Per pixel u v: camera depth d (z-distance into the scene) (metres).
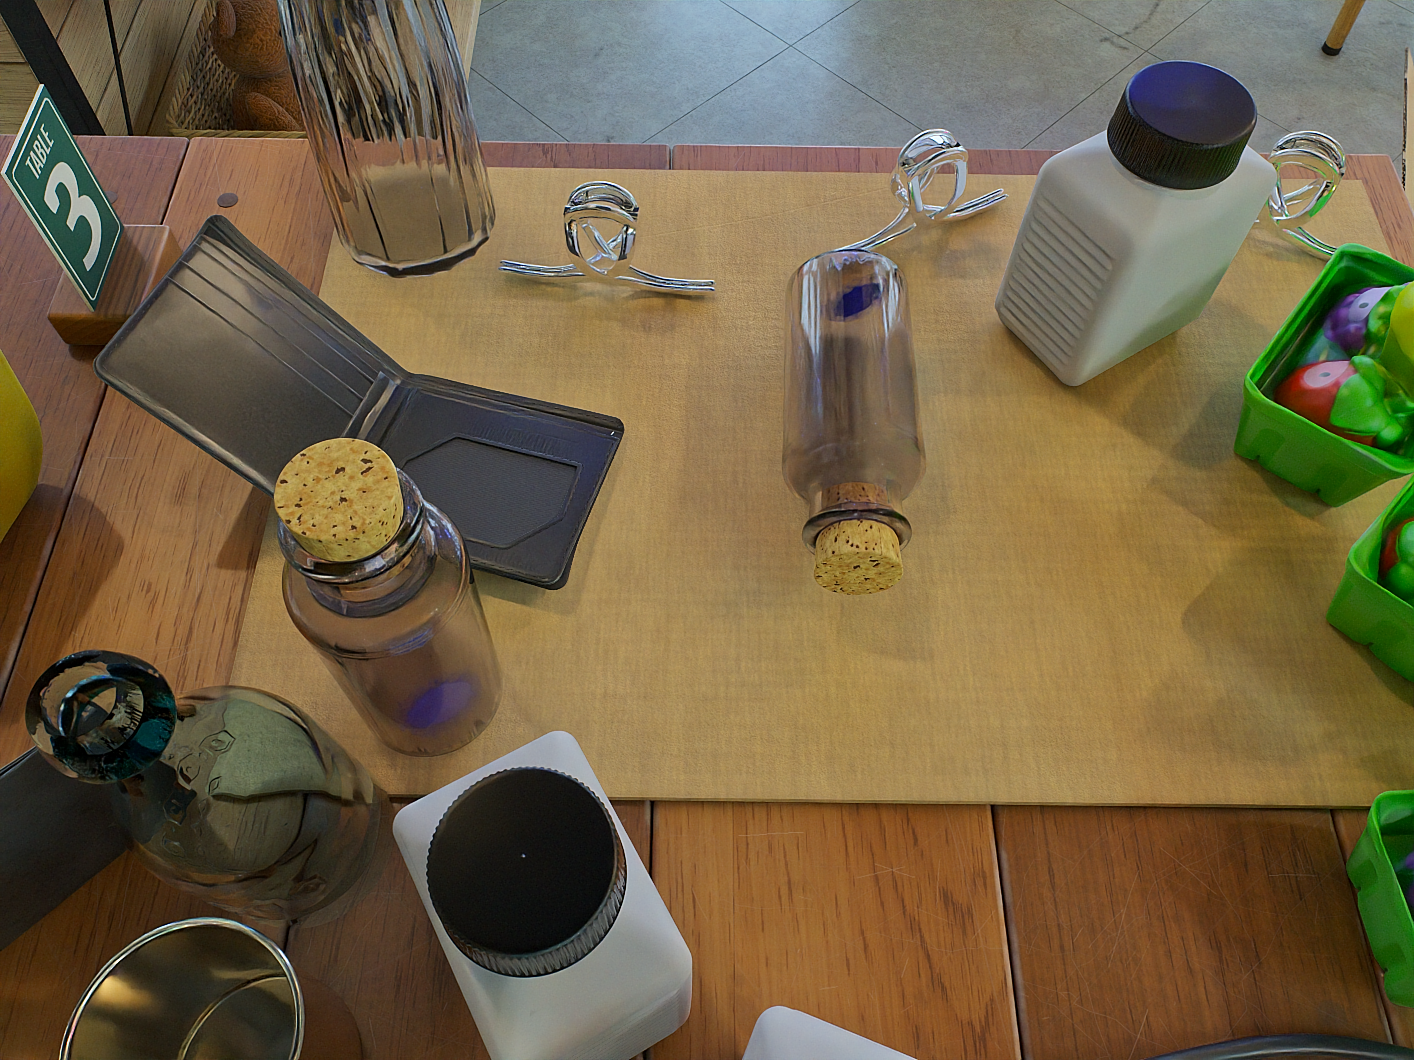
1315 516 0.517
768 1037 0.316
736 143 1.728
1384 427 0.480
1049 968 0.423
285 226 0.607
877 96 1.784
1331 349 0.516
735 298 0.579
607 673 0.475
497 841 0.312
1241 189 0.480
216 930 0.352
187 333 0.475
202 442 0.468
